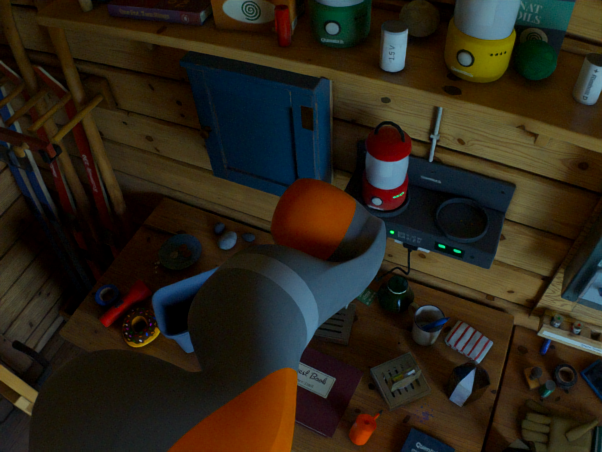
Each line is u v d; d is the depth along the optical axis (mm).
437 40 687
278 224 664
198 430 357
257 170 1063
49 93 1302
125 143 1373
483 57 586
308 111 858
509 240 1015
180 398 373
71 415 360
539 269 1039
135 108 1228
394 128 872
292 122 909
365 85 646
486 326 1161
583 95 581
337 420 1016
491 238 907
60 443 359
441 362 1111
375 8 752
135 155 1400
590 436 1006
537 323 1184
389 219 946
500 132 829
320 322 584
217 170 1112
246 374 417
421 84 621
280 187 1060
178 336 1043
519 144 829
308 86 818
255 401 397
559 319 1065
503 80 623
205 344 480
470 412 1033
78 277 2223
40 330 2074
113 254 1698
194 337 508
